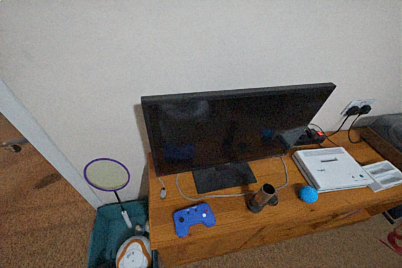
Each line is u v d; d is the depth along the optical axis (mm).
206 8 459
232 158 658
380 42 645
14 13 394
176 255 788
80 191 950
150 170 737
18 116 558
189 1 441
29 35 428
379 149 881
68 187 1388
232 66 597
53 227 1191
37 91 529
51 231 1174
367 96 861
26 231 1164
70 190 1373
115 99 600
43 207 1274
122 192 1071
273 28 531
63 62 486
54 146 679
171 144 517
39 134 624
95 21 433
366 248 1235
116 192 1057
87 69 511
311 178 718
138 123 698
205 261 1119
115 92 582
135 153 828
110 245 1139
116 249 1126
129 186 1036
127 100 612
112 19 437
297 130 621
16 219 1209
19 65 470
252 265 1122
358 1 523
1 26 405
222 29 505
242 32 522
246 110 486
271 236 1164
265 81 671
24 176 1426
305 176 750
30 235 1151
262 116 521
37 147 671
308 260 1161
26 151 1590
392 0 541
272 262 1140
